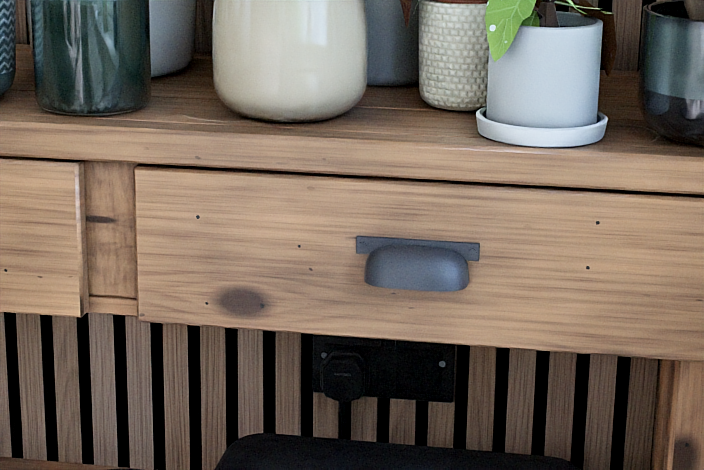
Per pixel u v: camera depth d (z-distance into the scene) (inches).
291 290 47.23
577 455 62.35
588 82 44.95
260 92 46.42
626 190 45.10
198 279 47.64
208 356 63.24
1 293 48.89
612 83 54.08
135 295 48.97
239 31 46.24
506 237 45.62
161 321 48.25
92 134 46.76
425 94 49.45
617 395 61.33
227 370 63.63
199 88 52.36
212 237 47.16
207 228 47.10
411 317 46.84
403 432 62.77
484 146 44.97
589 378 60.78
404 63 52.47
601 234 45.11
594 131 45.20
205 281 47.62
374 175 45.74
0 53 49.20
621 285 45.46
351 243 46.47
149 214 47.29
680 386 48.24
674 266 45.03
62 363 64.44
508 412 61.76
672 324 45.54
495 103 45.57
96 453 65.40
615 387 60.73
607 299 45.65
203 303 47.84
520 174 44.92
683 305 45.32
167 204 47.10
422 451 55.37
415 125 47.48
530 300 46.05
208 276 47.55
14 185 47.75
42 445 65.72
